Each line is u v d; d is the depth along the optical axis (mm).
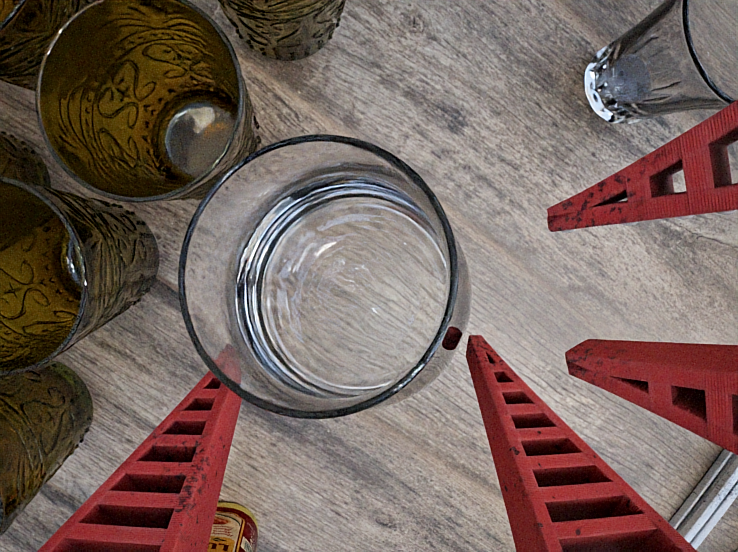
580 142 268
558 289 278
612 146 271
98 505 83
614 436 295
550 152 267
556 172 269
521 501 86
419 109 257
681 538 71
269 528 280
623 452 298
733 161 280
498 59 258
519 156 266
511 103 262
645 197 56
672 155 52
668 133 273
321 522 283
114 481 87
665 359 59
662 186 59
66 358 255
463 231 268
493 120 262
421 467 284
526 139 265
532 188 269
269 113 250
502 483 98
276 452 274
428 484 286
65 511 266
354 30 249
